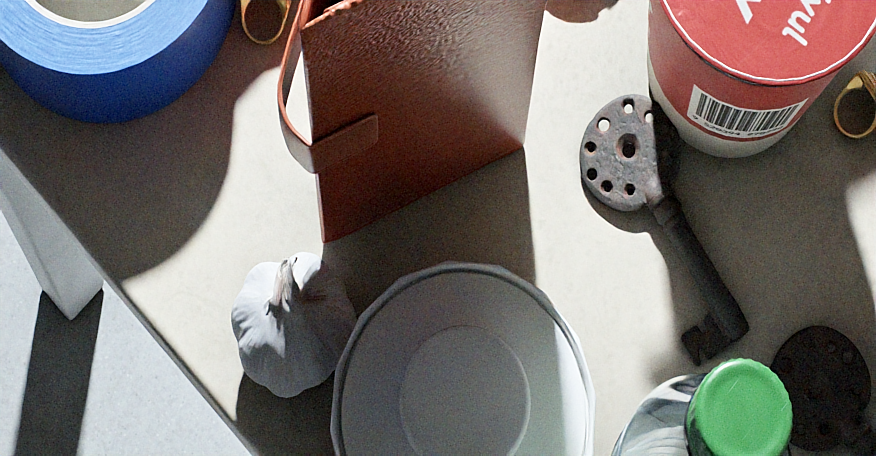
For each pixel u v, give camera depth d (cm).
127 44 78.1
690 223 81.5
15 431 151.7
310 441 78.6
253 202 81.4
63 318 154.4
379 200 79.3
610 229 81.4
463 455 70.6
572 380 73.3
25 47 78.0
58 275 145.1
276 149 82.1
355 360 73.4
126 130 82.2
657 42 77.0
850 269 81.1
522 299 74.2
